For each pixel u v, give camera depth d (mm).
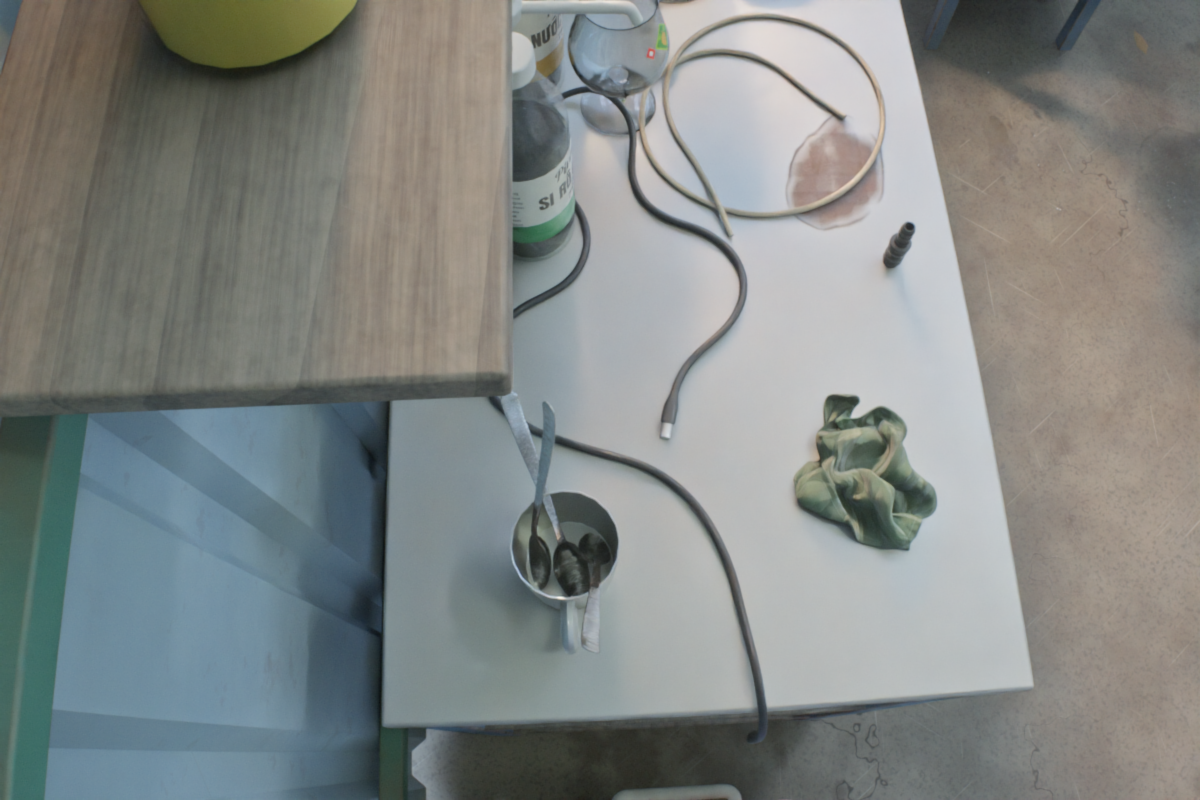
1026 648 736
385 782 1100
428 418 805
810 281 852
